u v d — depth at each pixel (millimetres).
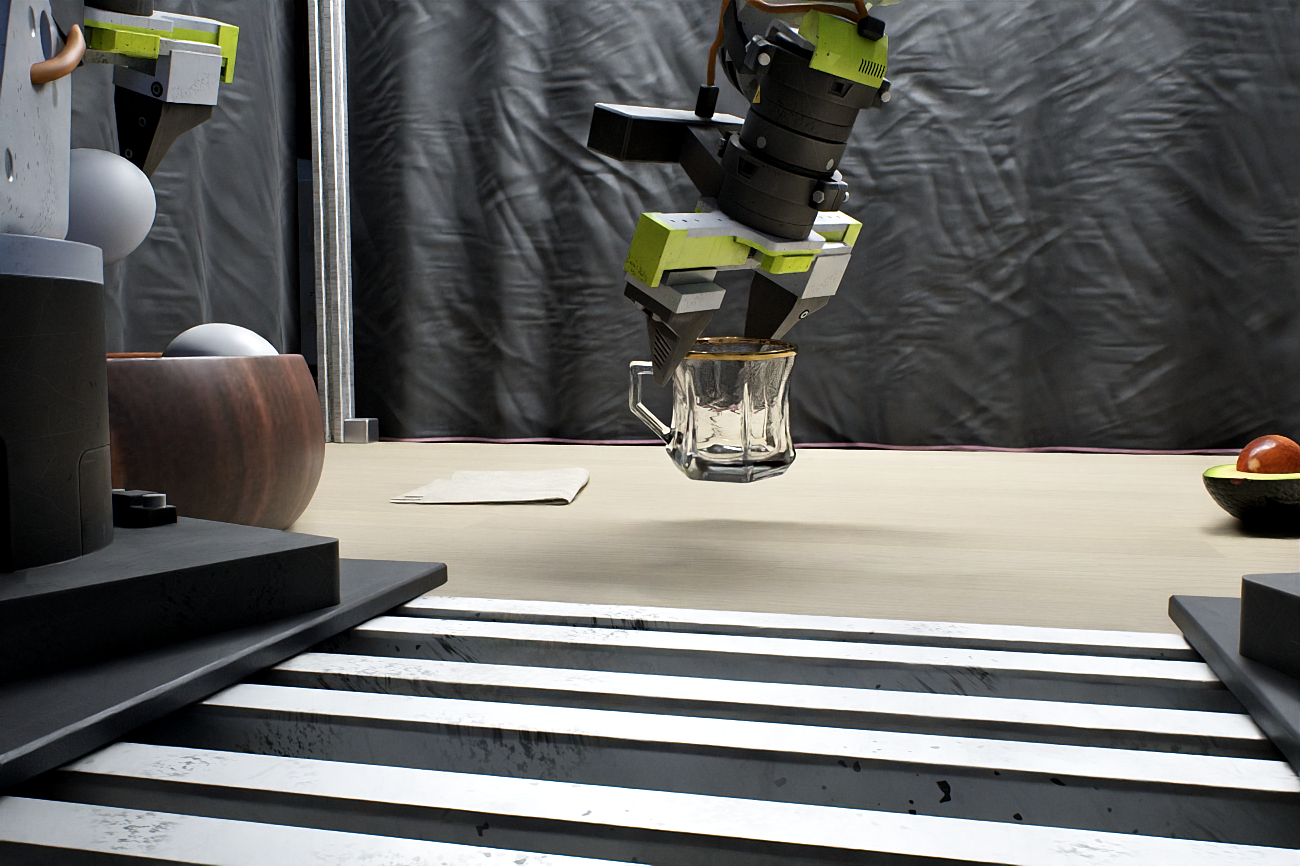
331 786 174
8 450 231
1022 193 1125
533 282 1286
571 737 197
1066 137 1130
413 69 1274
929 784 182
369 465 1045
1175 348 1105
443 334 1307
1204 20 1083
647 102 1236
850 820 160
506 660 261
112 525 270
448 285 1304
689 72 1226
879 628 269
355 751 206
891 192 1170
